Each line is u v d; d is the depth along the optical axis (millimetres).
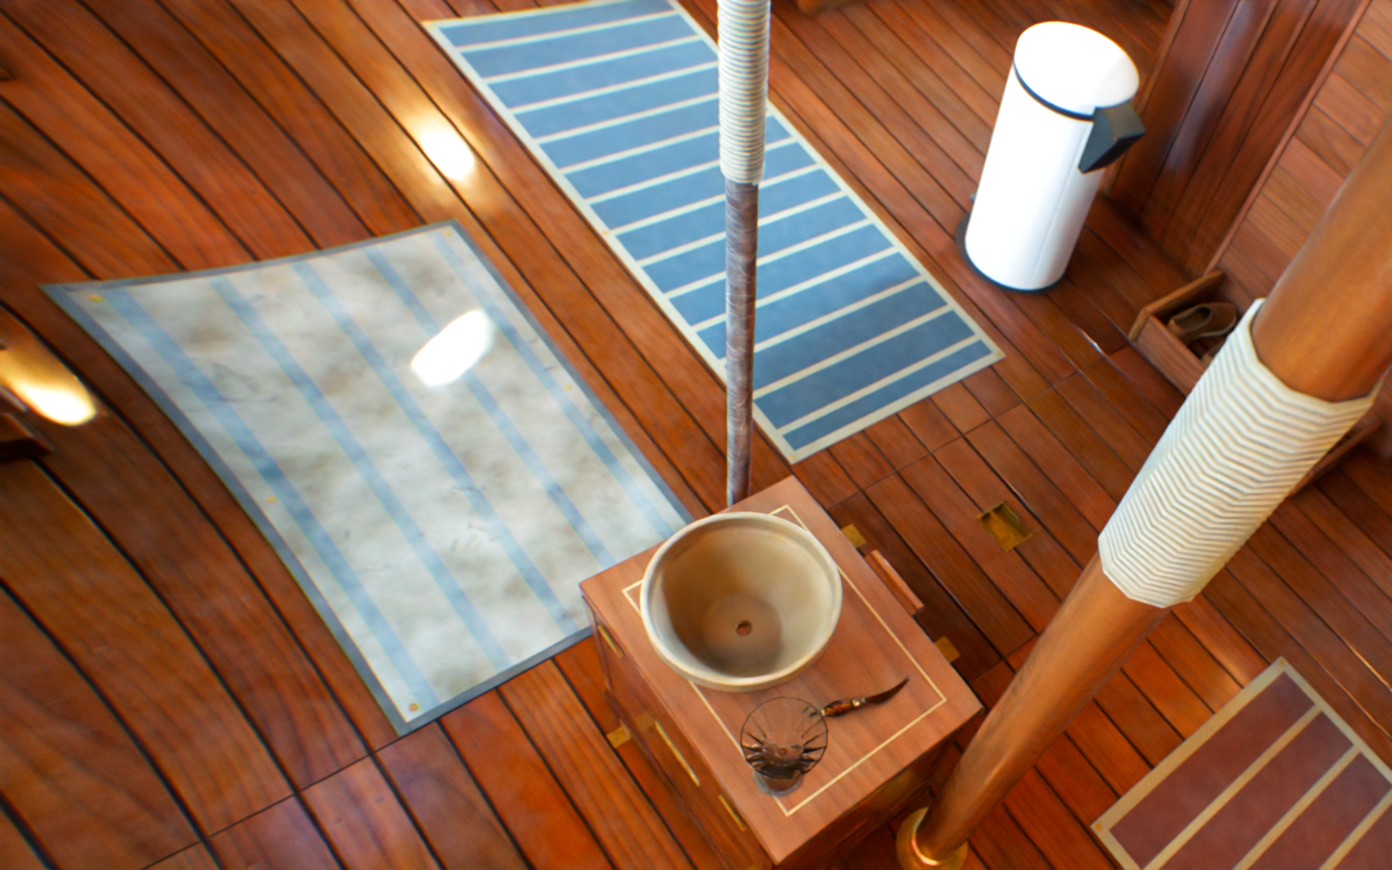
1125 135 2224
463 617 1870
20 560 1775
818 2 3063
